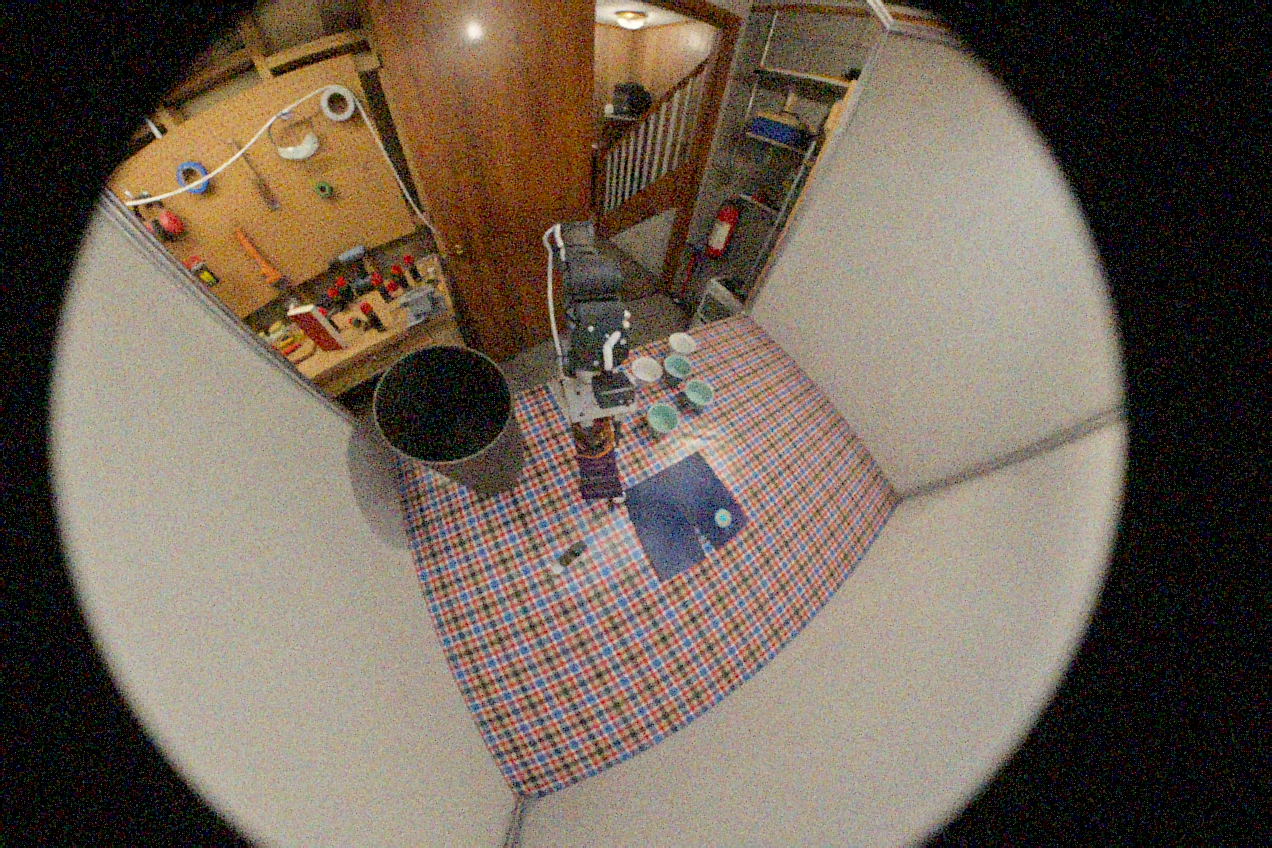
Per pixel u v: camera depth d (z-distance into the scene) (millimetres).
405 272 1140
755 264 1188
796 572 510
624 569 527
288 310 992
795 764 180
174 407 131
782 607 474
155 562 81
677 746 319
